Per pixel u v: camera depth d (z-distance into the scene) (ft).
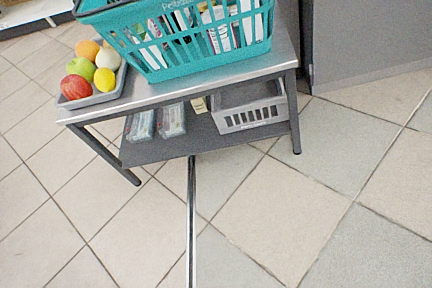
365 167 3.056
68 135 4.779
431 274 2.403
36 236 3.727
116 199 3.720
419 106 3.319
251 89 3.499
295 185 3.147
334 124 3.474
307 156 3.318
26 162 4.652
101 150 3.076
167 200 3.492
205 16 2.318
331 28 2.998
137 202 3.599
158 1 1.871
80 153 4.436
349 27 3.005
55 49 6.791
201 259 2.957
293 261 2.711
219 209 3.236
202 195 3.397
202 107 3.470
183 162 3.773
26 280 3.397
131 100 2.537
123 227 3.443
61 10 7.039
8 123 5.457
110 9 1.919
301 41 3.758
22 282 3.396
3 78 6.580
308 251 2.726
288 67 2.298
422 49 3.298
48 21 7.333
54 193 4.090
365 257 2.580
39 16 7.140
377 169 3.010
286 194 3.114
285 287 2.613
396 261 2.508
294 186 3.143
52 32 7.392
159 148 3.388
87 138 2.902
